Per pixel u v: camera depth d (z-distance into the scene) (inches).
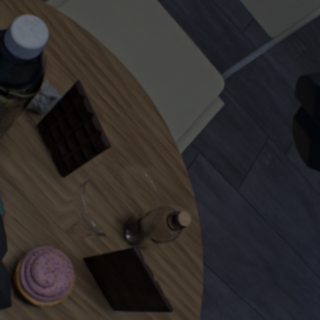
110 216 21.33
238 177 65.97
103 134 16.84
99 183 21.50
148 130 23.78
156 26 40.90
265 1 38.06
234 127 68.25
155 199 22.87
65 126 18.57
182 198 23.73
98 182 21.49
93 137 17.42
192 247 23.23
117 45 38.04
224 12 74.50
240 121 69.26
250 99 71.79
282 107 75.42
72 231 20.15
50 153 20.61
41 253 17.12
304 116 3.08
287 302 64.61
